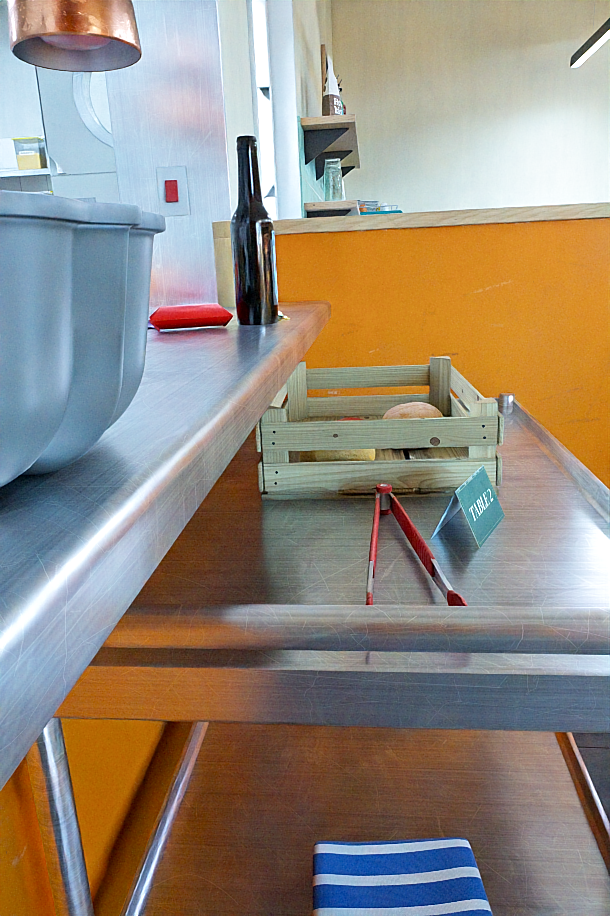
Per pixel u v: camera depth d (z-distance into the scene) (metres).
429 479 0.709
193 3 1.206
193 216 1.310
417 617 0.312
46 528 0.203
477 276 1.398
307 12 3.172
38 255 0.192
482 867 0.653
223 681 0.395
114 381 0.238
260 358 0.552
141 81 1.250
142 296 0.264
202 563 0.583
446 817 0.713
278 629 0.316
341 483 0.716
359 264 1.415
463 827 0.700
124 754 0.740
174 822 0.723
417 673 0.381
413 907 0.608
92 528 0.205
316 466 0.712
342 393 1.496
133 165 1.294
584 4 5.127
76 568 0.186
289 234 1.411
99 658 0.447
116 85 1.257
